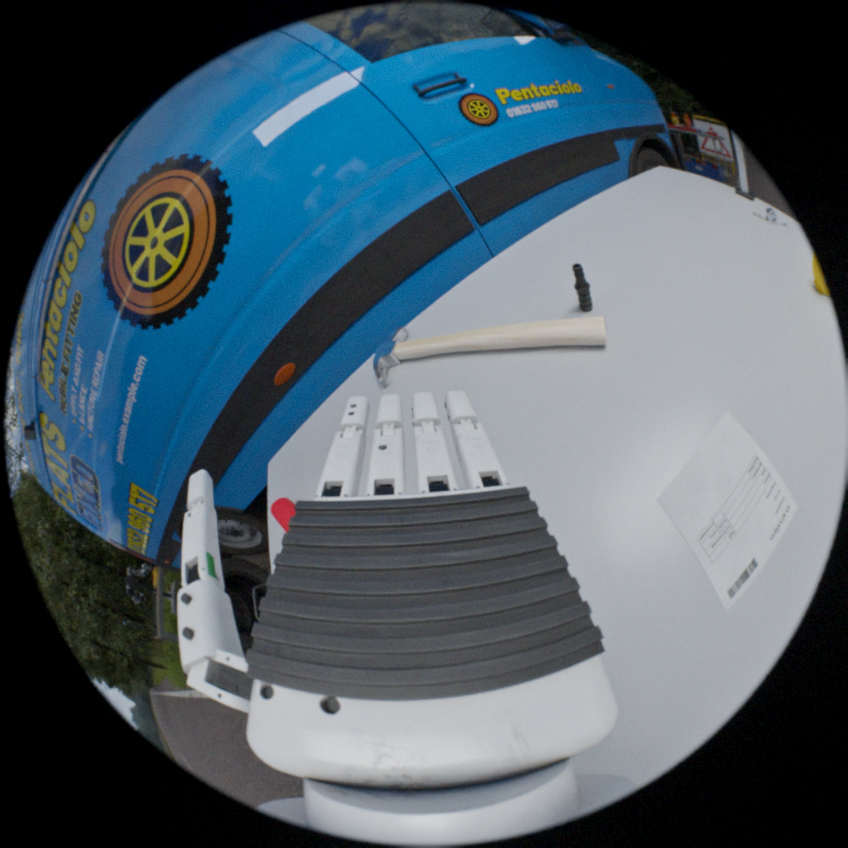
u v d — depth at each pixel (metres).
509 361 0.293
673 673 0.065
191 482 0.105
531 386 0.262
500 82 0.320
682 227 0.207
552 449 0.220
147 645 2.125
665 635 0.090
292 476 0.442
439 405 0.322
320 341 0.852
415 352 0.370
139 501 0.887
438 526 0.069
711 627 0.066
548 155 0.570
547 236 0.374
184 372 0.692
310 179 0.489
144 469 0.809
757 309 0.108
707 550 0.101
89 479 0.619
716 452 0.124
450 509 0.075
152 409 0.691
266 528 1.486
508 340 0.283
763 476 0.083
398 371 0.403
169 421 0.763
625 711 0.068
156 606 1.166
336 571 0.055
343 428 0.138
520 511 0.070
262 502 1.535
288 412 0.996
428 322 0.426
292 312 0.756
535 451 0.229
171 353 0.623
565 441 0.216
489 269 0.411
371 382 0.431
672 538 0.126
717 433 0.128
